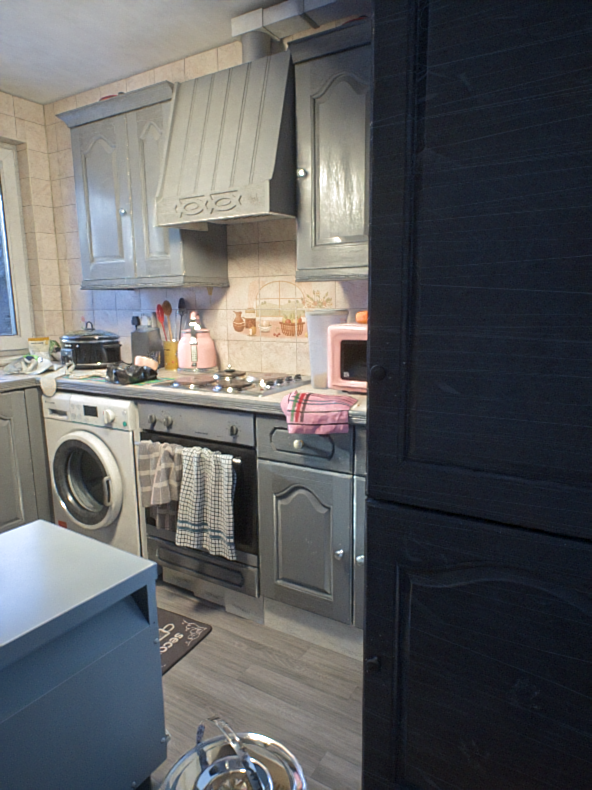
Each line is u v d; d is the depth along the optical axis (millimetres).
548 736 945
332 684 1756
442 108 865
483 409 910
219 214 1983
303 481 1832
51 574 1218
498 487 918
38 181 3111
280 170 1899
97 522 2374
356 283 2254
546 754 952
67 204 3130
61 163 3098
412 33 870
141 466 2159
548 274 824
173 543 2235
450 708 1038
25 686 1042
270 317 2511
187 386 2154
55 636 1134
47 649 1108
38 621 1037
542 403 859
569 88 770
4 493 2474
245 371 2472
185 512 2016
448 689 1034
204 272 2450
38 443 2598
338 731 1564
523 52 793
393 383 988
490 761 1012
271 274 2469
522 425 881
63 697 1089
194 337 2507
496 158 835
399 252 941
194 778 1221
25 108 3008
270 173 1864
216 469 1945
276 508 1923
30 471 2575
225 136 2023
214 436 2014
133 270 2488
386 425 1009
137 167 2368
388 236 947
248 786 1217
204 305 2710
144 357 2499
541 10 772
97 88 2850
